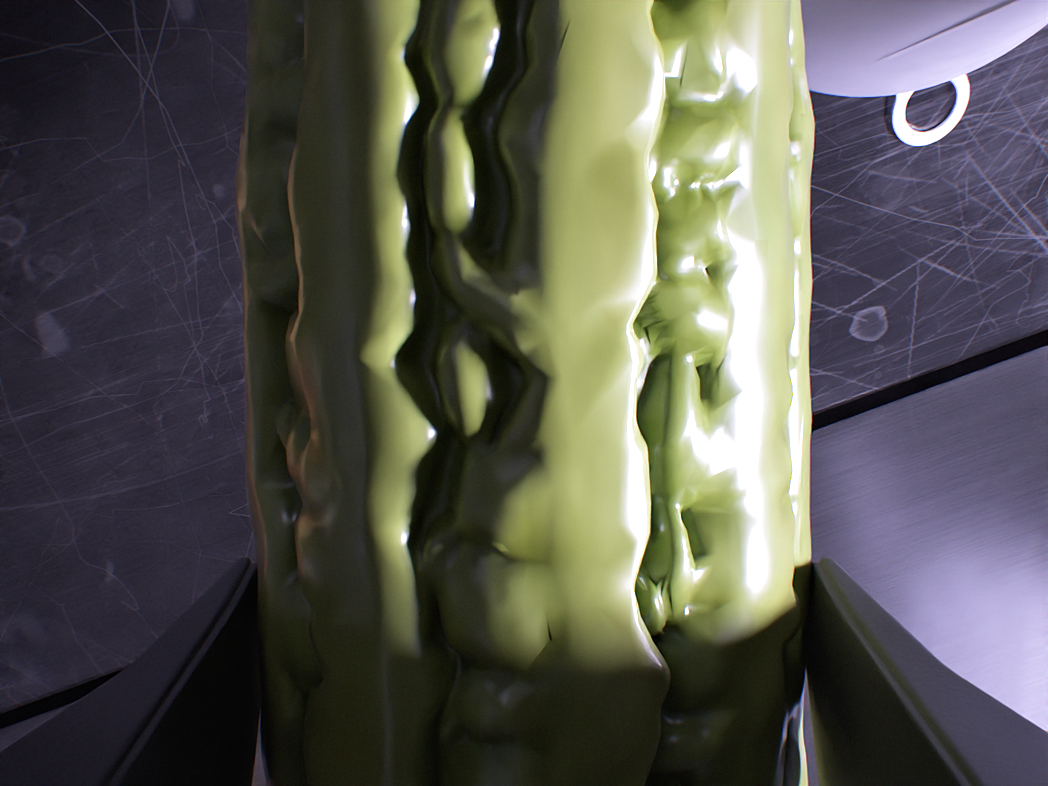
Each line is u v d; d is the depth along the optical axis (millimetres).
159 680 119
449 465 122
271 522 134
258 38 128
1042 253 381
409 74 117
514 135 114
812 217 360
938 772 108
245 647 140
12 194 315
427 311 120
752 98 122
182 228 328
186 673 121
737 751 127
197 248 332
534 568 118
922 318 387
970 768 104
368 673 122
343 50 118
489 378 118
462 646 120
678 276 120
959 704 114
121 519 379
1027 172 363
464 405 117
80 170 315
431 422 120
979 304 388
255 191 130
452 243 117
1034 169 363
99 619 400
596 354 116
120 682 118
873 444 394
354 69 117
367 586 122
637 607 120
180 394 357
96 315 338
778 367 128
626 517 118
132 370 350
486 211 118
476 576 119
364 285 118
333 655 124
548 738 119
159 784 112
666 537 123
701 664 125
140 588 395
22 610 392
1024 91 348
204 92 309
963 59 290
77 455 363
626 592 119
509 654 119
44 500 370
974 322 392
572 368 115
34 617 394
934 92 343
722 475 124
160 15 296
